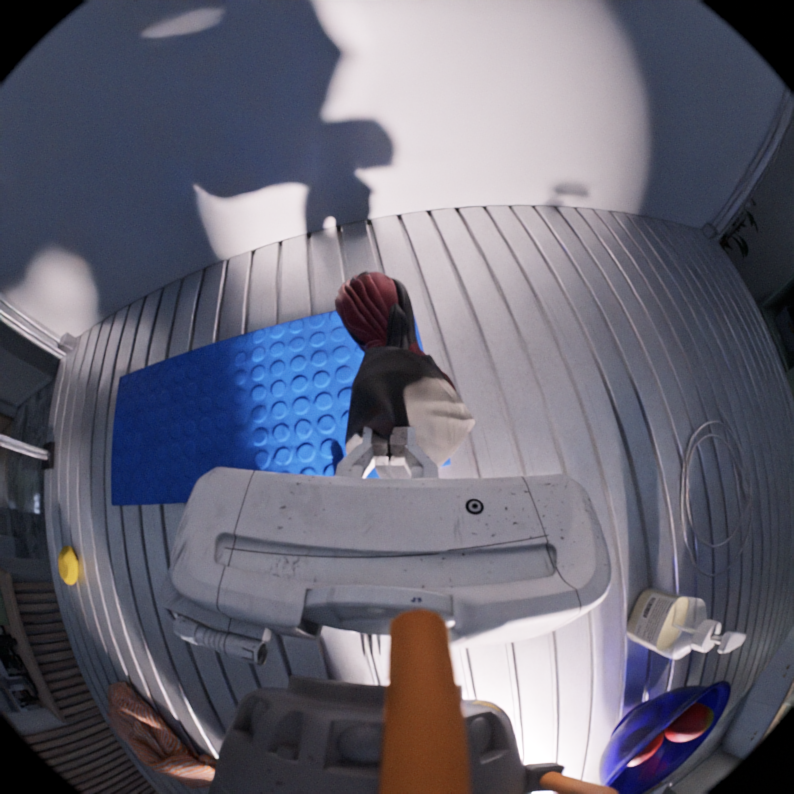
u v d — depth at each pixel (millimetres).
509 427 346
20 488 1115
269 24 120
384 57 198
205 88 174
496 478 137
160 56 97
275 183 351
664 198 398
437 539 112
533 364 358
